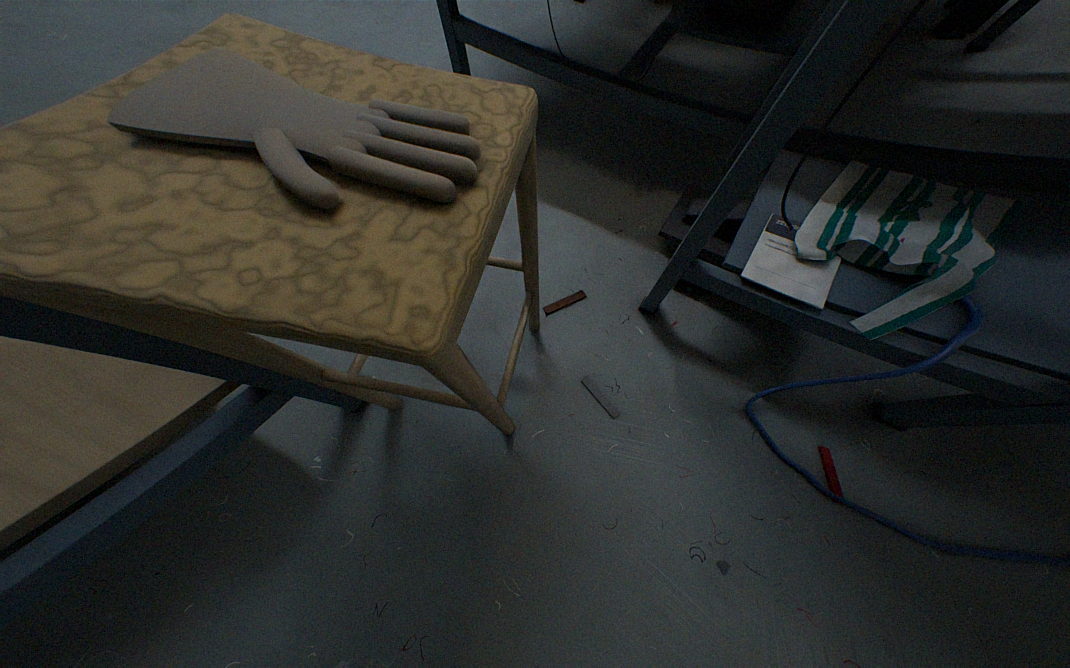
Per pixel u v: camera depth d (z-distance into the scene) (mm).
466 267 190
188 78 231
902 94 1153
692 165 1023
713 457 607
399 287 178
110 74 1086
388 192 214
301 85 263
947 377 509
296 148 214
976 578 548
